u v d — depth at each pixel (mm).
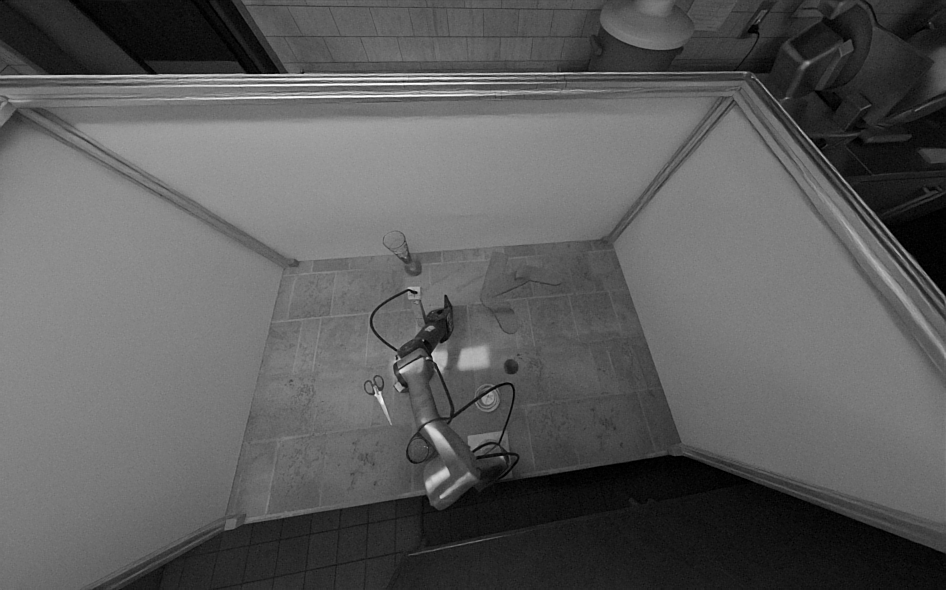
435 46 990
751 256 534
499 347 871
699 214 646
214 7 1693
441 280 958
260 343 814
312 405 771
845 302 402
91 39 1098
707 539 927
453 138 559
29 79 382
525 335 892
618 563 872
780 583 717
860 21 851
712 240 618
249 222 731
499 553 1006
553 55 1068
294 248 876
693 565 821
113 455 478
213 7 1686
